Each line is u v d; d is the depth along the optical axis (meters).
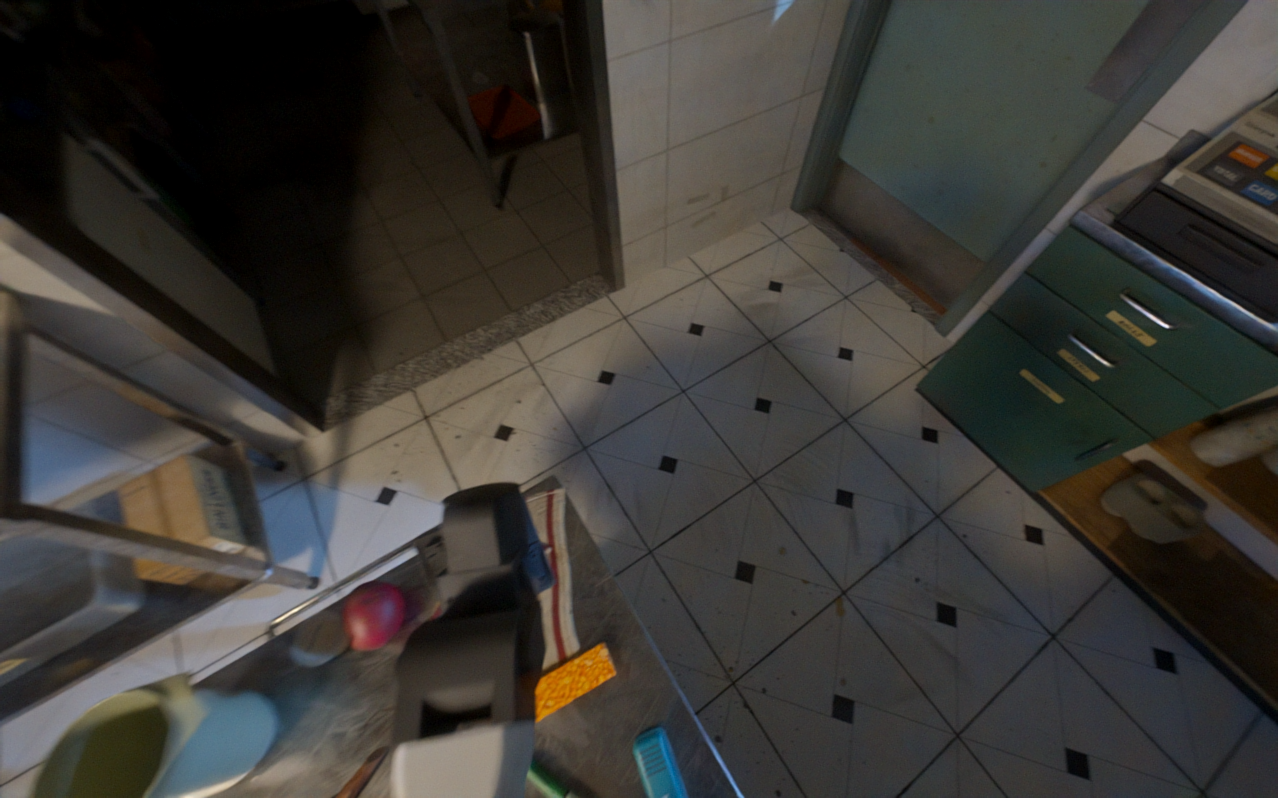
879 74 1.864
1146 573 1.473
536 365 1.976
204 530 1.260
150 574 1.219
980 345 1.508
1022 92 1.508
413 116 2.874
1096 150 1.327
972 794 1.287
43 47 1.495
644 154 1.690
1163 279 1.050
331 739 0.619
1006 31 1.467
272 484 1.713
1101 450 1.305
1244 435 1.135
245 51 3.252
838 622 1.497
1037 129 1.522
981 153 1.694
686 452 1.784
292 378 1.939
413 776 0.248
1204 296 1.007
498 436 1.813
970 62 1.587
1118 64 1.297
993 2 1.460
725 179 2.030
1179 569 1.480
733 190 2.115
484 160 2.236
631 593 1.536
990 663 1.442
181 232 1.766
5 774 1.298
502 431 1.824
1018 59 1.476
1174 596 1.441
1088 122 1.409
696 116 1.694
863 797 1.283
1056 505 1.584
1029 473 1.586
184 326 1.314
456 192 2.524
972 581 1.560
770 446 1.798
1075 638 1.478
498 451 1.782
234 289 1.945
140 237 1.485
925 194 1.944
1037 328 1.333
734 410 1.875
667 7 1.349
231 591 1.313
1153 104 1.192
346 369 1.962
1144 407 1.203
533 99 2.498
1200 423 1.281
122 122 1.711
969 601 1.529
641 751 0.560
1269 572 1.477
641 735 0.616
